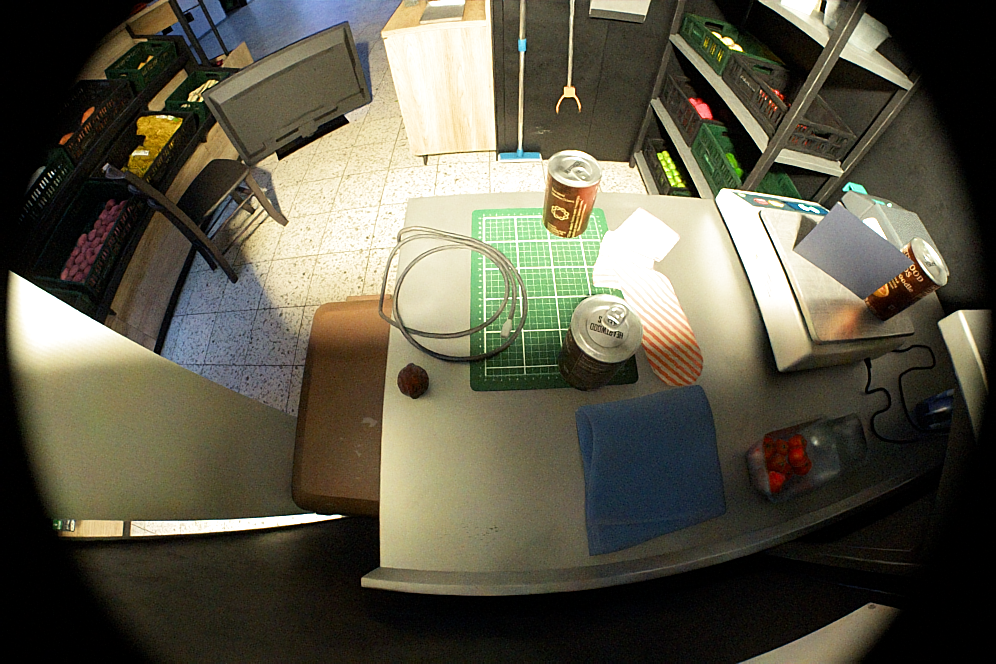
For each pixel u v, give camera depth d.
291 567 0.390
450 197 0.584
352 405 0.686
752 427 0.408
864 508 0.289
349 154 2.001
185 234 1.402
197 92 1.527
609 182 1.818
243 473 0.601
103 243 0.967
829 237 0.336
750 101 0.813
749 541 0.309
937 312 0.469
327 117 2.076
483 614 0.295
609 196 0.579
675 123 1.323
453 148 1.807
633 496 0.372
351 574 0.408
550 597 0.340
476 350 0.464
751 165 1.197
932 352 0.425
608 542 0.354
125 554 0.238
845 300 0.359
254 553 0.417
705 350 0.458
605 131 1.696
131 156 1.236
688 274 0.511
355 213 1.770
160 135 1.287
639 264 0.516
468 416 0.432
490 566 0.355
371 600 0.315
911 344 0.441
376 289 1.563
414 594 0.352
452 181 1.838
